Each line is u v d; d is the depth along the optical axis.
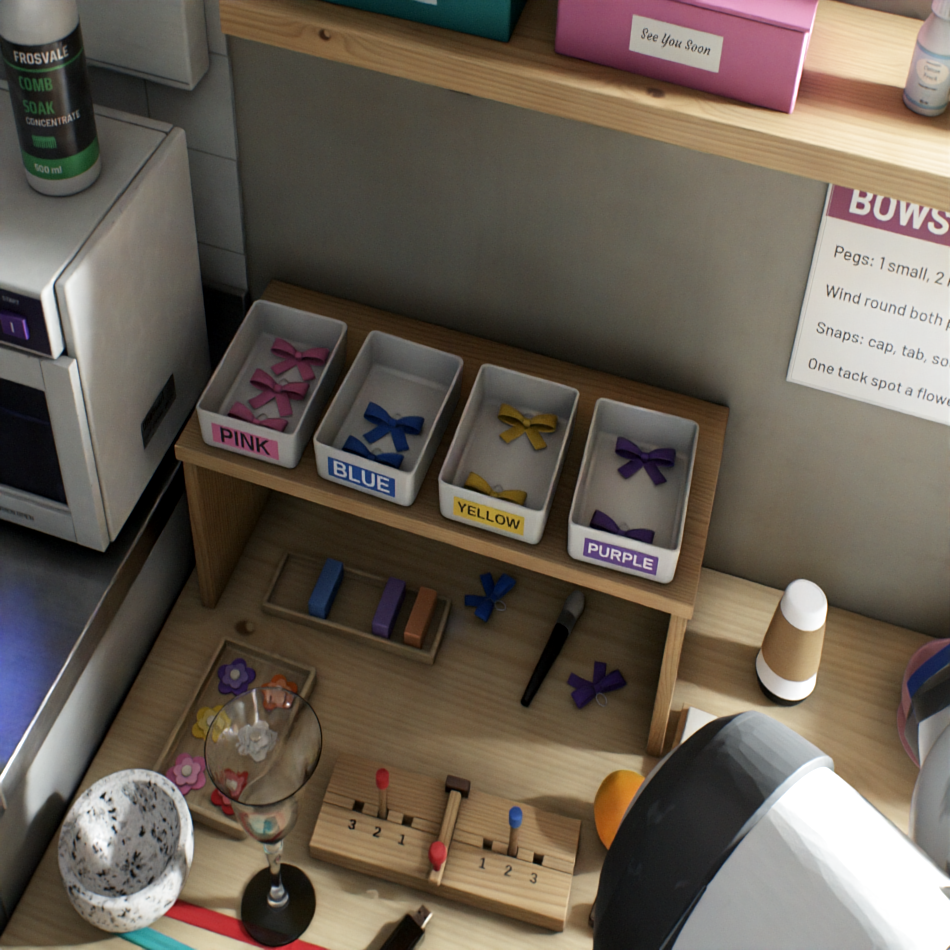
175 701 1.286
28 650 1.165
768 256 1.206
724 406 1.311
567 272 1.284
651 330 1.293
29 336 1.078
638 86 0.947
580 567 1.160
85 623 1.189
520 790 1.245
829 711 1.327
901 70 0.985
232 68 1.270
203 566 1.326
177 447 1.228
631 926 0.419
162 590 1.344
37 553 1.239
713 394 1.313
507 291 1.320
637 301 1.278
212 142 1.319
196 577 1.390
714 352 1.284
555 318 1.320
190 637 1.338
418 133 1.247
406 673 1.325
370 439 1.241
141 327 1.203
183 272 1.270
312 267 1.380
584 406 1.298
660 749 1.268
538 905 1.146
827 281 1.195
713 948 0.402
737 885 0.405
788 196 1.166
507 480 1.219
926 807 0.459
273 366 1.297
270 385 1.272
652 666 1.350
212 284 1.419
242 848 1.188
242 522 1.397
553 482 1.170
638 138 1.179
